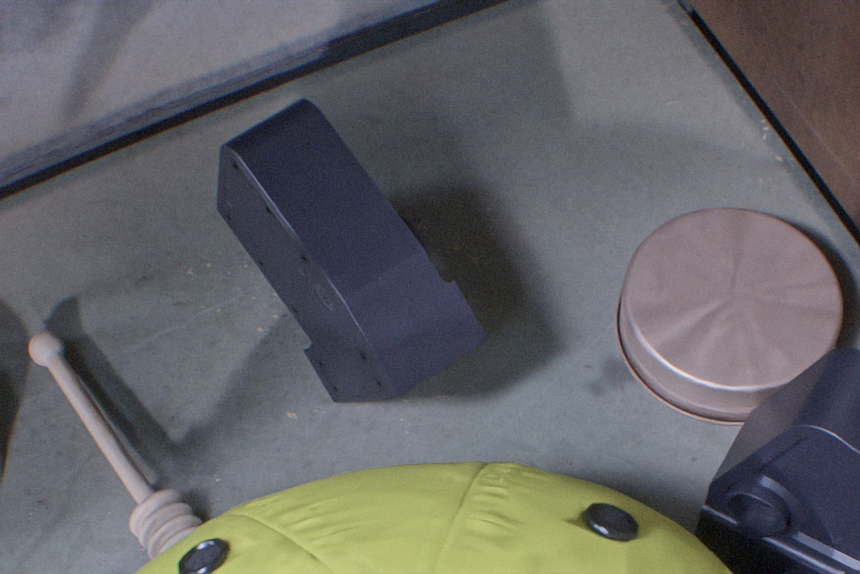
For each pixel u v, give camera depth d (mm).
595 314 617
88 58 663
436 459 591
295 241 529
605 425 598
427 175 641
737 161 647
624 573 456
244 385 601
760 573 570
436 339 535
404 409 599
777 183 644
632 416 600
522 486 476
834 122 598
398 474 483
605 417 599
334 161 533
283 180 528
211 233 628
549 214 634
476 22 674
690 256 602
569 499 476
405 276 530
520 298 619
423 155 645
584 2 680
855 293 624
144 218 630
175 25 671
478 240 629
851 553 545
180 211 632
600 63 666
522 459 592
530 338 612
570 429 597
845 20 559
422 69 662
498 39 670
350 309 524
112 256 623
